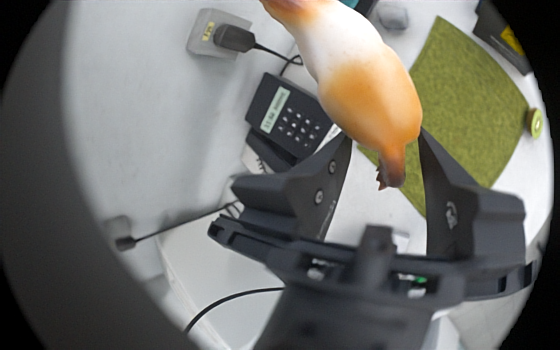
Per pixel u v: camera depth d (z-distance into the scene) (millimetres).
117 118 221
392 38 209
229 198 620
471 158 165
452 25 102
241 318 375
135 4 105
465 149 172
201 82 297
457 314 505
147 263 613
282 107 343
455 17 86
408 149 253
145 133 287
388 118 65
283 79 341
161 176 393
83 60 107
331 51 64
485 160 142
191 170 457
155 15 143
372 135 75
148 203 416
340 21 57
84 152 199
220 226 97
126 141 264
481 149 146
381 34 220
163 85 248
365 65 57
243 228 90
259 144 397
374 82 58
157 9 136
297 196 69
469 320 388
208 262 461
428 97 202
